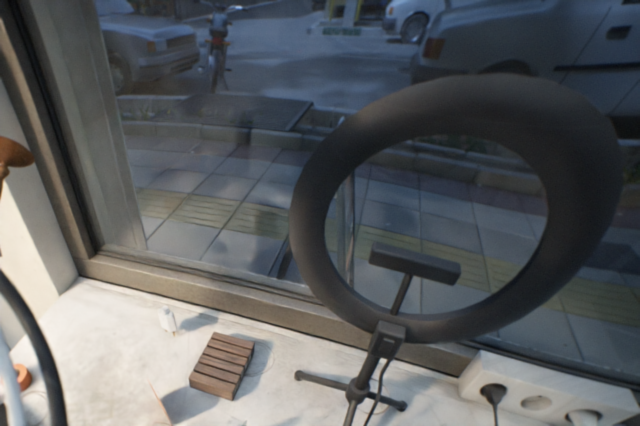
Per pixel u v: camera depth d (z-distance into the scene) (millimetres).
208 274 620
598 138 169
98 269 688
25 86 430
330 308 344
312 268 313
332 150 229
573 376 432
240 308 617
